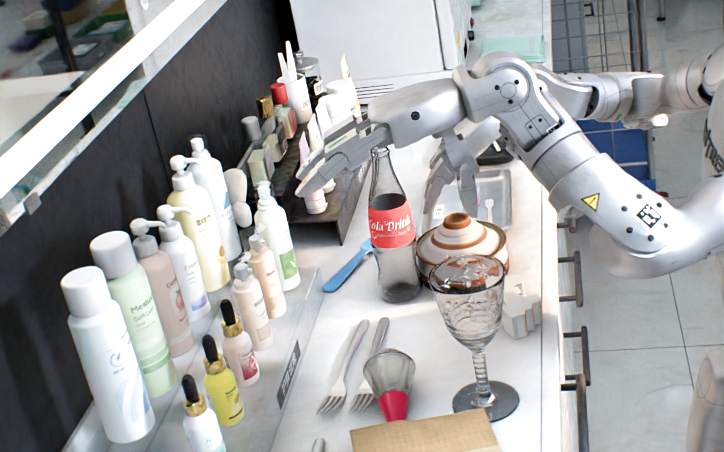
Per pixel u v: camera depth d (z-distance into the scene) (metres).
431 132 0.922
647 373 2.484
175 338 1.137
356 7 1.924
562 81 1.293
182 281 1.186
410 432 1.087
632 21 3.342
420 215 1.521
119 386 0.993
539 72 1.287
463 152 0.954
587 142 0.931
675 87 1.296
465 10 2.164
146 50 1.303
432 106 0.916
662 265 0.895
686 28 4.669
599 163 0.912
